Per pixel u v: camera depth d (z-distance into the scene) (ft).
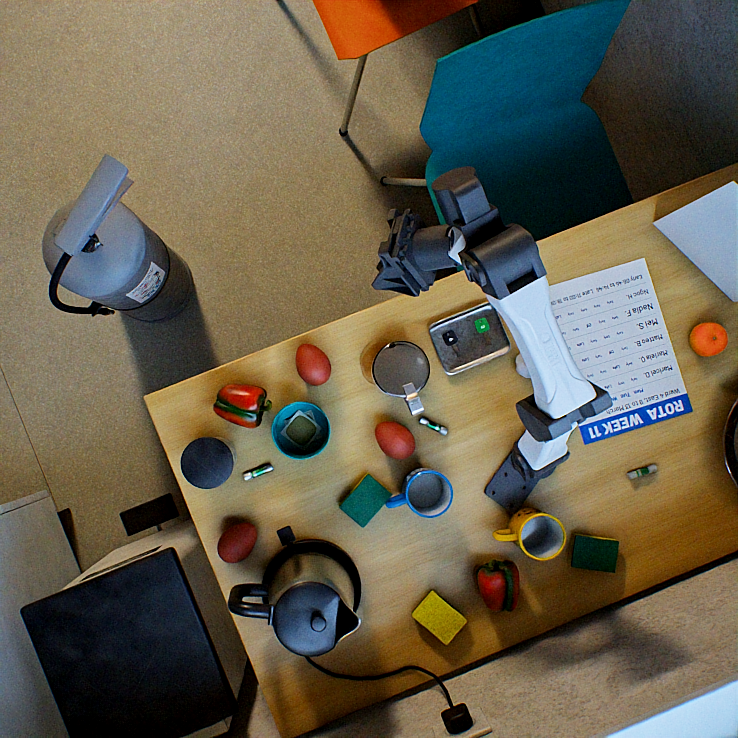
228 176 7.327
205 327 7.276
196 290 7.283
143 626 5.087
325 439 4.858
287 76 7.379
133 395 7.230
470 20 7.468
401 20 5.918
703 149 5.638
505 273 3.201
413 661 4.852
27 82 7.275
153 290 6.007
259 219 7.327
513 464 4.852
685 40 5.348
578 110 5.941
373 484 4.798
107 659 5.071
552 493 4.920
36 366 7.202
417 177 7.401
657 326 4.974
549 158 5.974
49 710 5.332
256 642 4.816
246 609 4.171
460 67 4.974
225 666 5.277
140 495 7.206
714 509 4.960
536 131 5.962
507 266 3.195
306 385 4.876
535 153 5.973
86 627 5.071
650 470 4.909
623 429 4.945
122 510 7.195
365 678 4.817
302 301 7.321
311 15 7.405
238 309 7.294
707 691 3.521
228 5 7.375
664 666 4.014
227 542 4.645
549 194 5.963
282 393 4.868
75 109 7.287
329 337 4.891
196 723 5.082
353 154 7.383
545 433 3.511
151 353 7.249
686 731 3.499
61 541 6.690
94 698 5.060
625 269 4.977
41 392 7.196
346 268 7.348
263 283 7.311
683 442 4.964
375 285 3.873
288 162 7.355
